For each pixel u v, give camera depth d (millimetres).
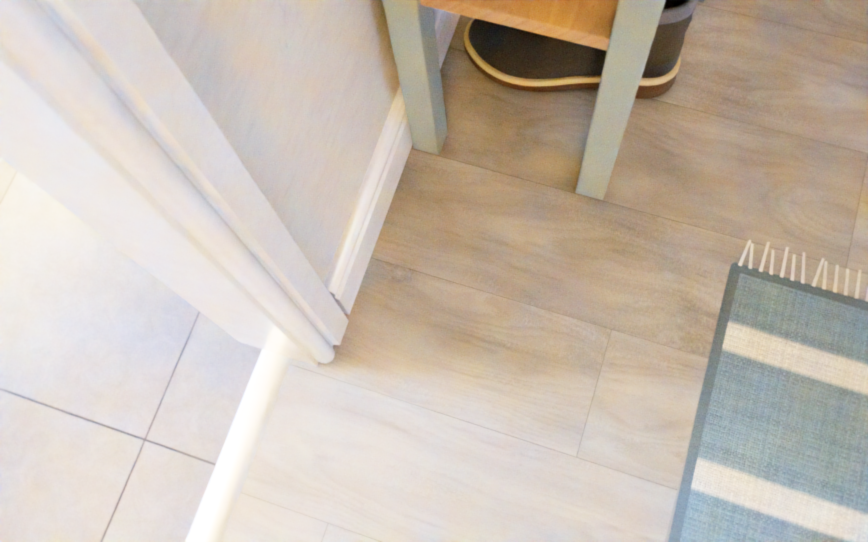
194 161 509
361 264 980
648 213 1008
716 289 973
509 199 1025
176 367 985
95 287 1023
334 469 937
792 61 1059
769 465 906
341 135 821
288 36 632
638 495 908
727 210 1003
